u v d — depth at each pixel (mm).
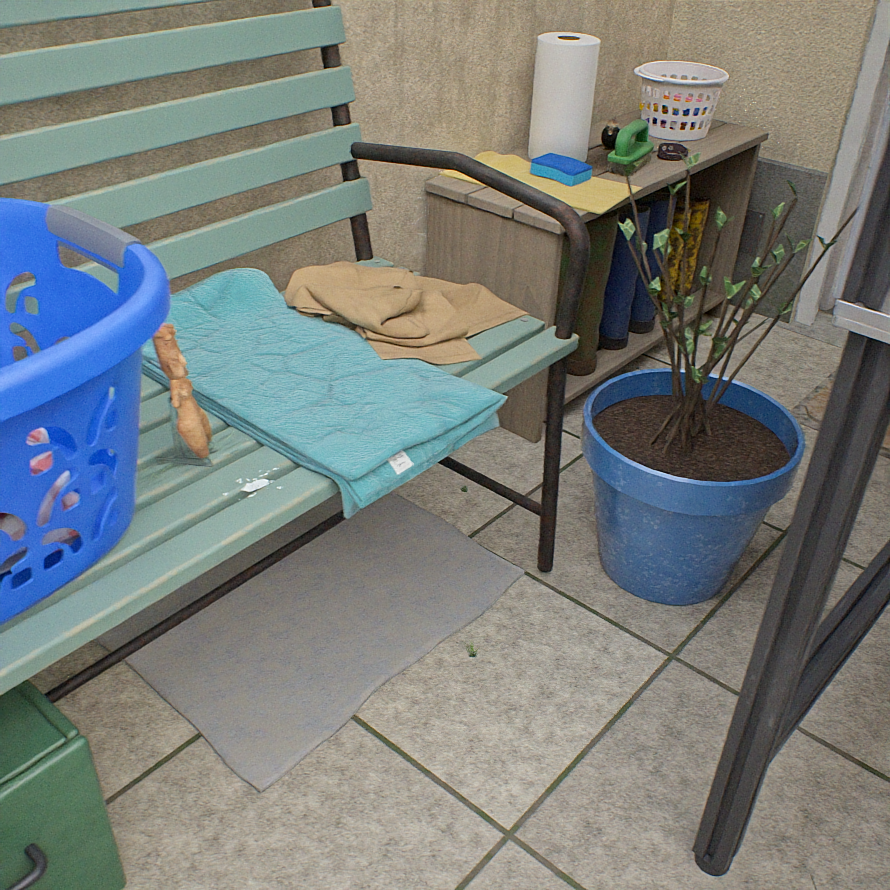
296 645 1402
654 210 1986
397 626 1437
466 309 1382
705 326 1319
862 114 2081
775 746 1025
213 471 1053
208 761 1235
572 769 1244
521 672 1381
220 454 1060
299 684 1339
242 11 1349
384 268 1416
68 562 852
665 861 1139
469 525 1660
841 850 1159
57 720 961
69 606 854
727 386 1455
